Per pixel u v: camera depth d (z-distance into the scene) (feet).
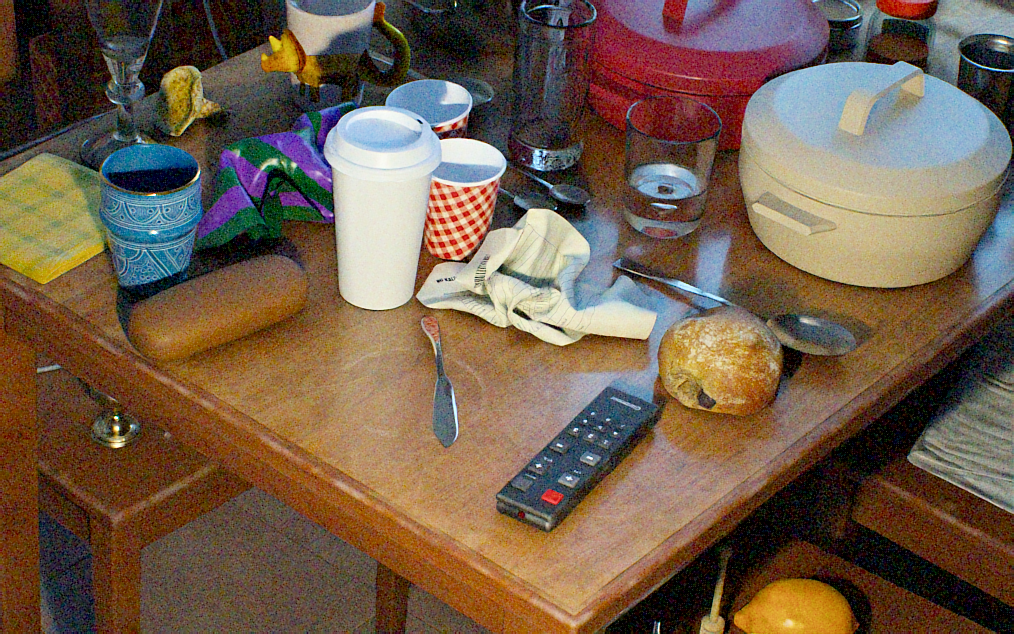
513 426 6.240
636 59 7.305
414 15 7.894
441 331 6.567
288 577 9.468
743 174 6.979
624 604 5.784
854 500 7.986
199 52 11.280
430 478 6.038
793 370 6.539
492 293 6.562
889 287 6.895
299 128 7.006
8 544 7.436
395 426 6.203
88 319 6.491
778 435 6.292
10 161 7.126
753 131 6.899
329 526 6.372
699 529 5.960
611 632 7.110
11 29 8.125
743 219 7.157
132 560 7.577
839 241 6.767
